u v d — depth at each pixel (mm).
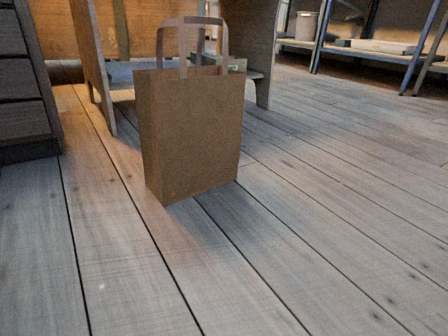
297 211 647
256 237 562
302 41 2589
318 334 394
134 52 1662
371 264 516
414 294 463
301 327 402
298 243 554
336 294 454
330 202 689
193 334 384
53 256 488
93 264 478
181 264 490
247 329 395
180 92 524
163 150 558
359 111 1446
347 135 1118
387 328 408
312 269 498
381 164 899
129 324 391
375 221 632
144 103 571
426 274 504
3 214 577
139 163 807
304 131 1129
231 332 389
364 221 630
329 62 3092
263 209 646
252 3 1264
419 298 457
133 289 440
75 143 899
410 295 461
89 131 994
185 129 569
